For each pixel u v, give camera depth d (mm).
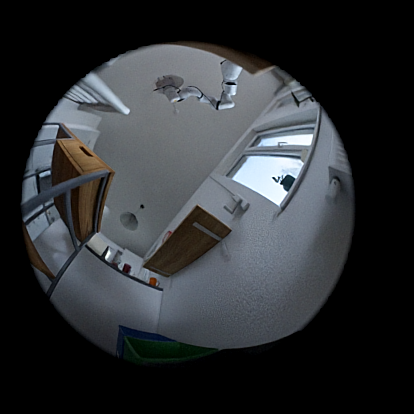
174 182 1819
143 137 1422
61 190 109
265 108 933
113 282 482
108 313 234
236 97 947
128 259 2134
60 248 260
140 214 2118
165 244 597
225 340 101
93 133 895
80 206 255
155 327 335
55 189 85
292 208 256
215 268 470
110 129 1228
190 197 1943
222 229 543
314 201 155
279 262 209
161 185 1842
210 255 577
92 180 247
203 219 514
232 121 1256
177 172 1739
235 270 361
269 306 123
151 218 2157
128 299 446
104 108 120
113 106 109
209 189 1304
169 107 1158
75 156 184
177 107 1165
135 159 1604
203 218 511
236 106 1070
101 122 1078
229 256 448
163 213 2098
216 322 205
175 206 2026
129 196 1931
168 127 1362
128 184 1817
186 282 570
